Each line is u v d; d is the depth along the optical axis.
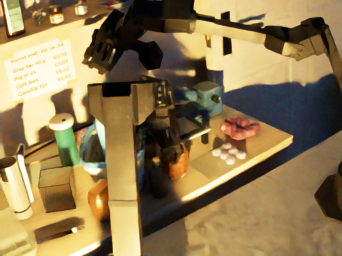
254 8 1.527
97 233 0.988
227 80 1.565
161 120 1.030
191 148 1.263
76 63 1.368
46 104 1.354
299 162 1.151
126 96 0.621
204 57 1.670
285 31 0.859
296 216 0.971
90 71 1.407
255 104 1.701
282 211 0.992
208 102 1.370
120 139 0.629
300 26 0.843
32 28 1.113
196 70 1.669
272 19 1.607
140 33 0.869
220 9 1.435
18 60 1.246
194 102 1.410
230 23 0.831
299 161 1.155
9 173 0.983
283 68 1.737
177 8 0.822
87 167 1.046
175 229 0.980
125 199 0.637
